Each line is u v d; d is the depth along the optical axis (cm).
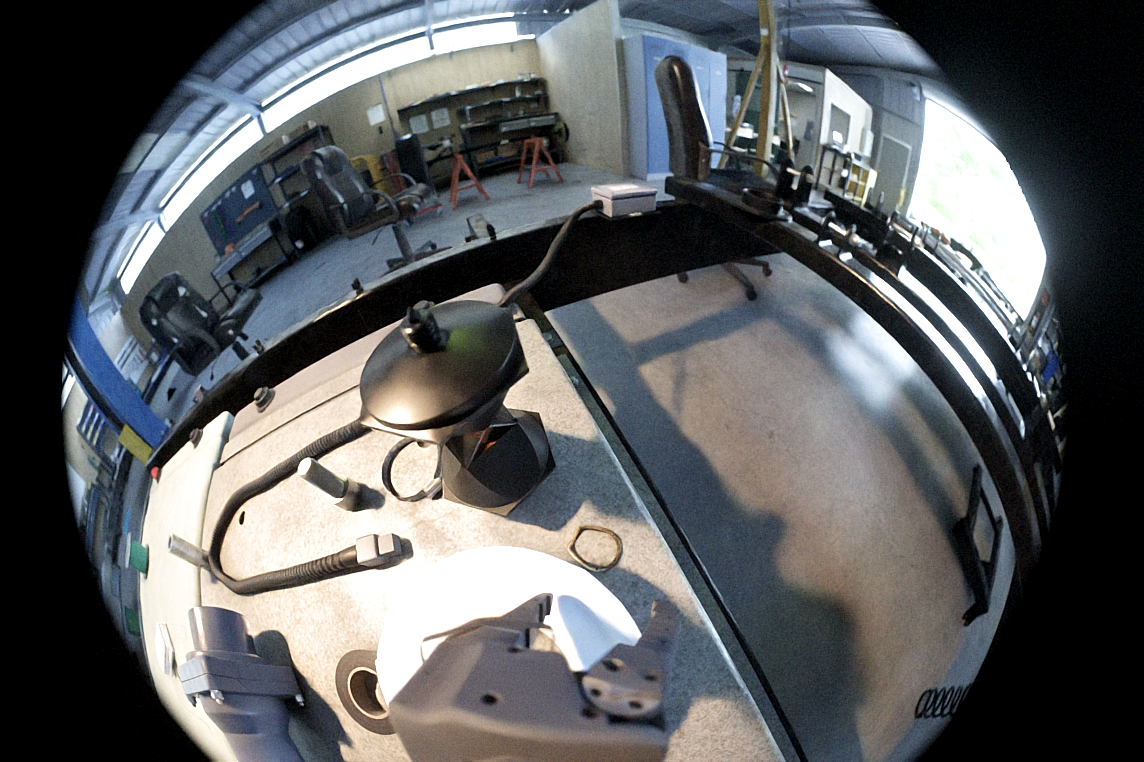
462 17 178.8
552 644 7.7
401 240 162.5
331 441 26.4
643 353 109.7
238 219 234.4
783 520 66.6
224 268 247.1
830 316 115.6
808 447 78.1
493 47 238.2
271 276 336.6
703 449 83.7
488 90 300.4
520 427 18.5
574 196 247.2
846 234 28.7
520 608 10.7
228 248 237.8
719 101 206.5
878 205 71.4
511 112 344.3
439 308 14.6
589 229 55.2
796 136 430.9
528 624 7.6
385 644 11.9
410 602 13.6
